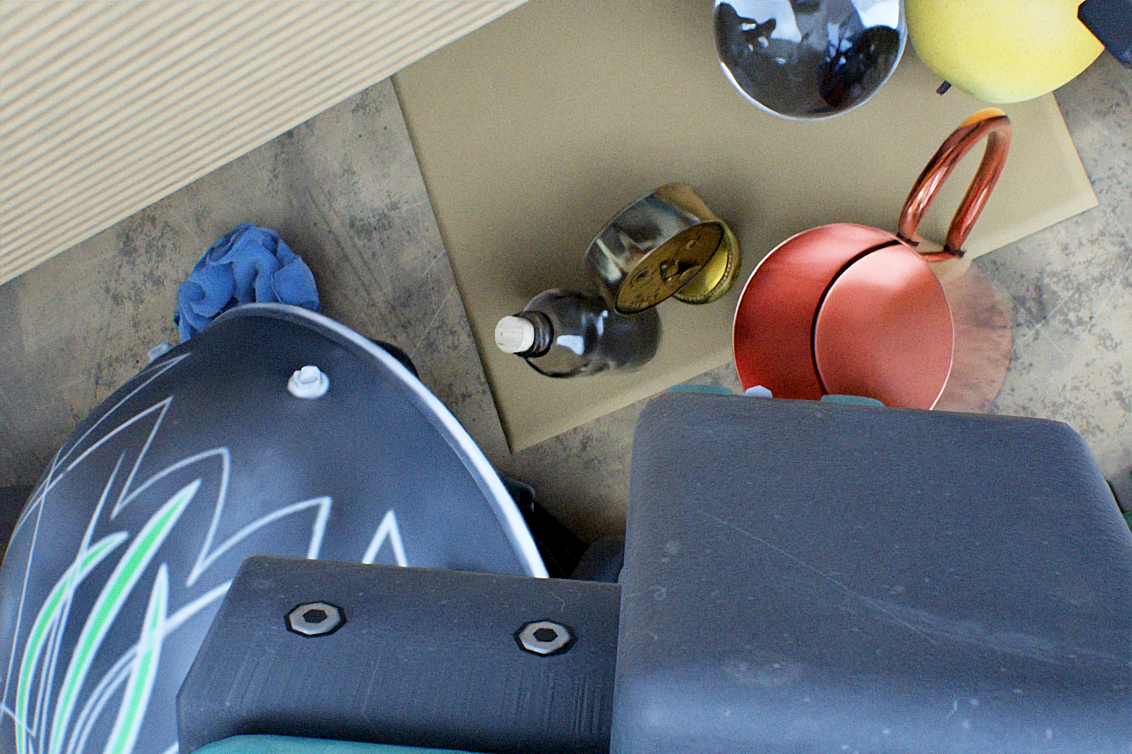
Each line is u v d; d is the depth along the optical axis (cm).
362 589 12.2
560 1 75.0
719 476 9.7
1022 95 59.6
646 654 8.0
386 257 79.6
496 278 76.3
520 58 76.0
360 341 56.3
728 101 70.4
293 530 51.6
